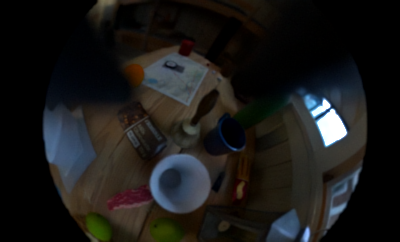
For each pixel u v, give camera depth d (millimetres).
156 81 283
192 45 410
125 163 145
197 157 237
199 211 165
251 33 1082
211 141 222
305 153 157
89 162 82
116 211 73
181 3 811
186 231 121
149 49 1339
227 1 735
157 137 202
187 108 296
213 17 1158
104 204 63
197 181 132
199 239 101
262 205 185
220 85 464
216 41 992
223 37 904
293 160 186
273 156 276
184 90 323
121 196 98
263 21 865
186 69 396
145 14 1066
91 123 121
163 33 1173
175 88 308
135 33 1023
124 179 127
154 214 119
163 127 231
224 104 398
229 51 1719
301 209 70
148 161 176
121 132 168
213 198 197
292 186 141
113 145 145
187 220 141
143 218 100
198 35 1601
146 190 135
